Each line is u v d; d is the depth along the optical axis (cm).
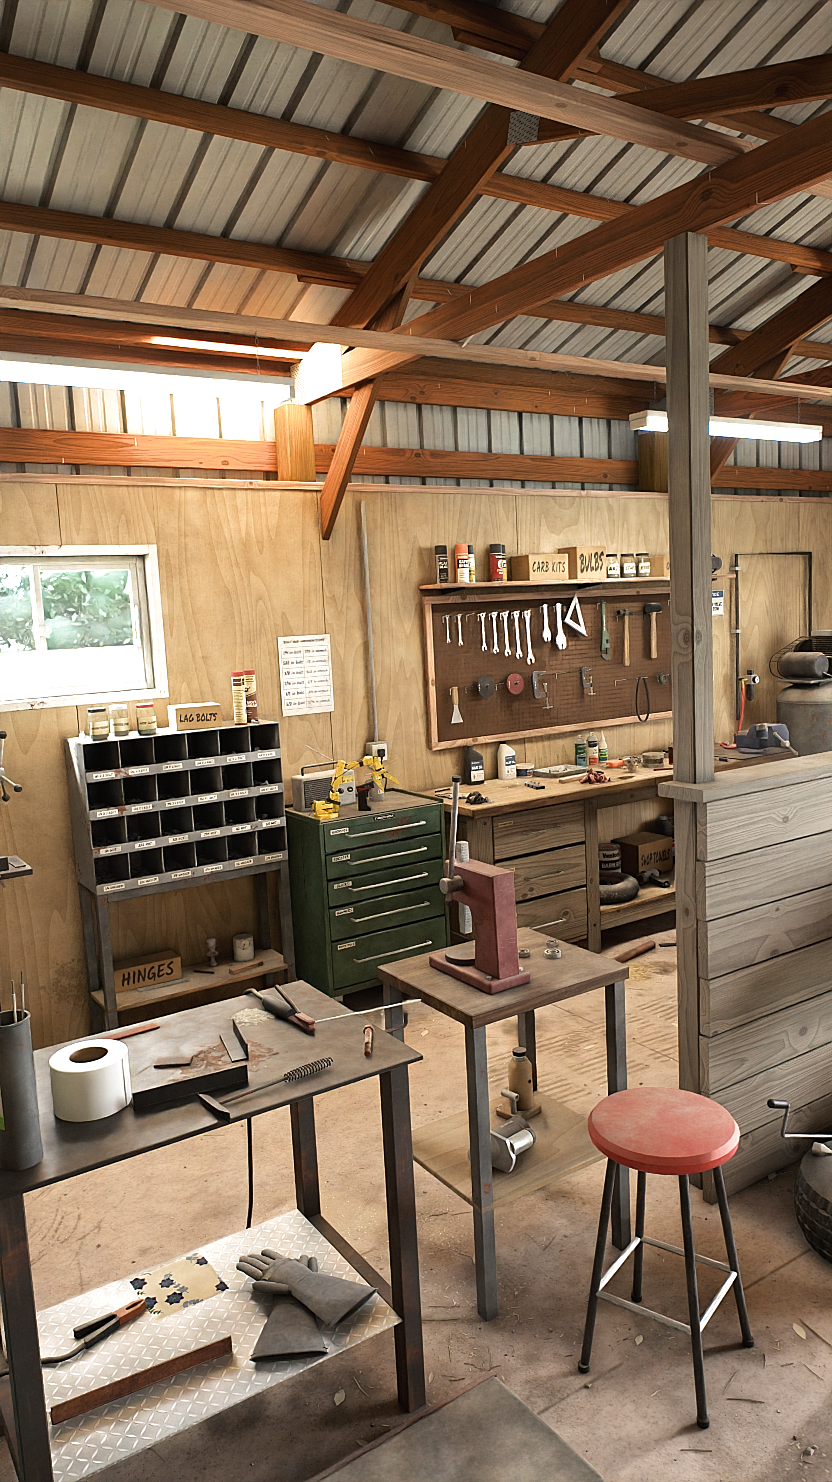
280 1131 363.1
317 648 490.3
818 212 468.5
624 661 592.6
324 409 504.3
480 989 263.7
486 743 551.6
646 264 478.6
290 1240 260.5
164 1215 315.0
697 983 305.9
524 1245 291.2
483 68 218.2
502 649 549.2
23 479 411.2
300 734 489.4
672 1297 266.3
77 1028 441.6
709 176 272.7
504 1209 309.1
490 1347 251.6
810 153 247.2
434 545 522.9
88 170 345.7
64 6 285.2
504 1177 269.8
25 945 426.7
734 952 301.4
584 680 574.5
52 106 316.9
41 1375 184.6
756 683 645.2
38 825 425.7
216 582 460.0
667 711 622.8
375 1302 235.4
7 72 293.5
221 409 475.3
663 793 300.4
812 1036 326.0
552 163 394.5
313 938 459.6
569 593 571.2
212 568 458.5
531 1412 218.3
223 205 376.8
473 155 354.9
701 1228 294.9
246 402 481.9
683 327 282.6
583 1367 241.1
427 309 474.6
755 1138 314.0
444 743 532.4
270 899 487.7
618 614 587.4
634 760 552.7
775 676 661.3
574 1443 221.5
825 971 326.9
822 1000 327.4
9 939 423.0
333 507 475.3
